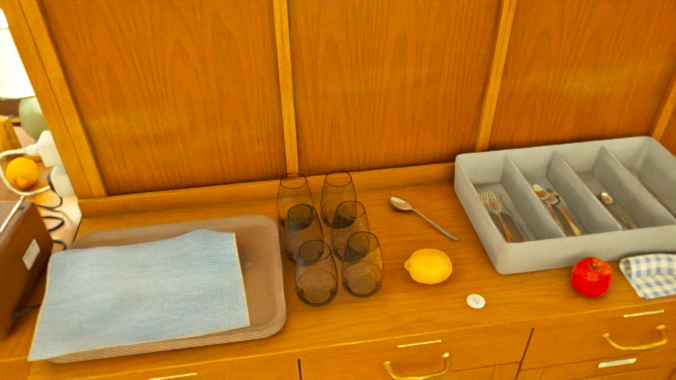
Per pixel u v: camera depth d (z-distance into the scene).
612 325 1.145
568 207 1.311
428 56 1.217
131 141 1.242
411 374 1.150
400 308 1.080
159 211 1.329
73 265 1.075
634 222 1.265
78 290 1.062
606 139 1.446
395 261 1.183
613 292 1.104
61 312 1.040
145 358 0.997
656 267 1.127
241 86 1.196
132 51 1.112
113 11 1.058
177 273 1.110
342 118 1.286
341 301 1.097
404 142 1.356
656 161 1.364
